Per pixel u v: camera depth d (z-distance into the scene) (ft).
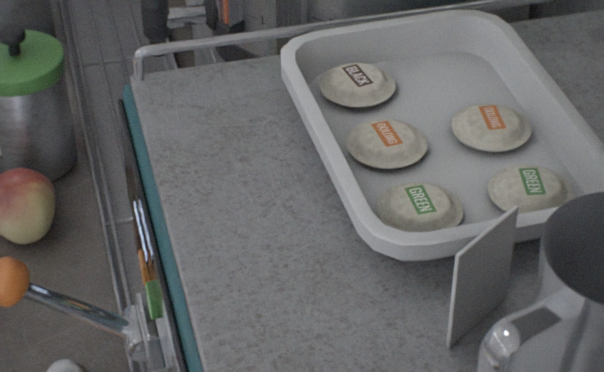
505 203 2.305
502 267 2.089
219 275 2.206
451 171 2.412
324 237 2.284
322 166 2.446
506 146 2.441
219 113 2.583
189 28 5.893
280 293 2.171
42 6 5.567
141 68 2.658
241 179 2.415
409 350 2.066
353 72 2.602
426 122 2.535
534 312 1.651
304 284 2.188
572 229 1.820
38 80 4.690
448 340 2.058
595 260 1.887
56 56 4.782
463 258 1.955
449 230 2.168
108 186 4.957
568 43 2.787
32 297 2.513
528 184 2.316
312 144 2.501
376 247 2.176
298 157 2.468
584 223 1.825
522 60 2.589
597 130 2.536
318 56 2.666
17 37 4.700
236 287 2.183
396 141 2.418
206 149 2.488
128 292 4.356
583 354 1.690
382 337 2.089
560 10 3.432
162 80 2.676
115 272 4.569
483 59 2.714
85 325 4.387
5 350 4.295
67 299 2.555
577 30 2.829
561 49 2.768
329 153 2.337
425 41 2.724
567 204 1.783
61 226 4.796
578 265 1.888
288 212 2.339
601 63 2.725
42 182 4.670
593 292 1.942
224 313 2.133
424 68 2.687
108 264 4.630
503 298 2.151
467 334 2.095
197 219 2.323
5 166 4.925
